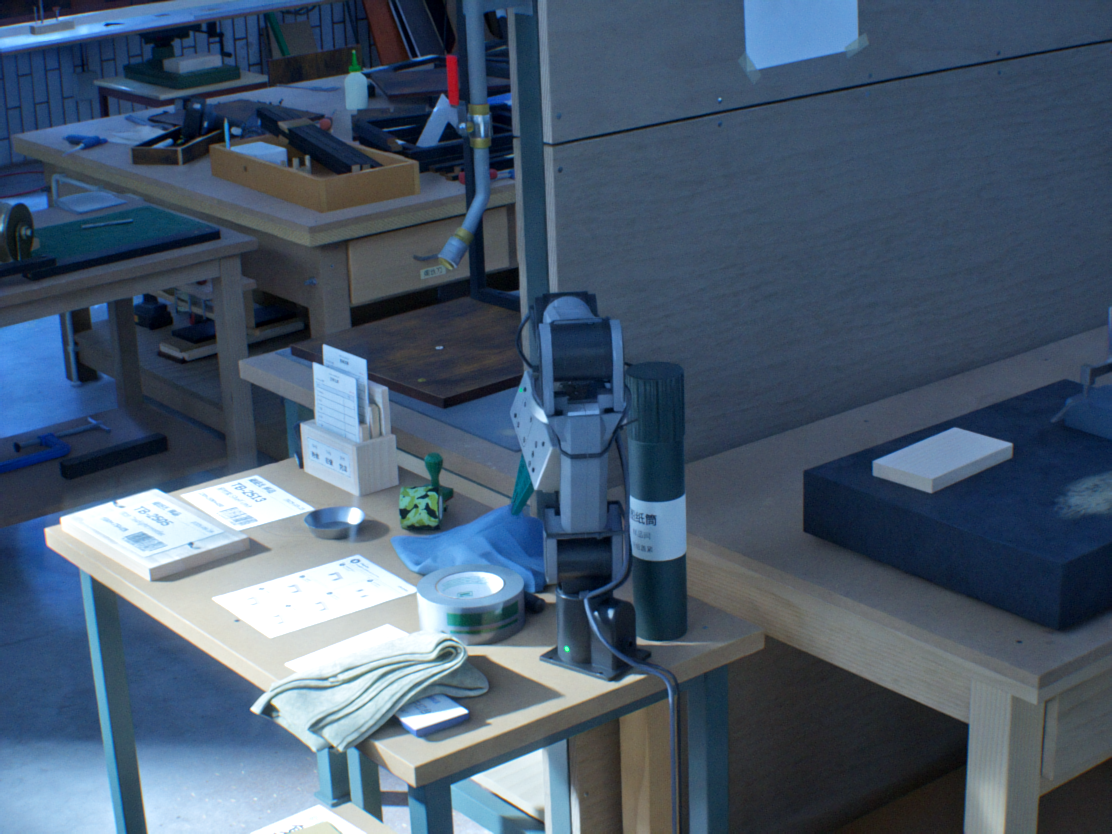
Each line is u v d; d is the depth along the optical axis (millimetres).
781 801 3139
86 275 4281
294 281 4821
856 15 2847
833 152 2882
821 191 2885
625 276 2698
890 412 2989
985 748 2299
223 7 8336
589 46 2573
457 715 2214
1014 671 2209
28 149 5715
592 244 2651
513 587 2440
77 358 5940
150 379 5590
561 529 2282
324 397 2912
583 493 2216
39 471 4643
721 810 2496
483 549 2565
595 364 2122
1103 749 2364
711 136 2734
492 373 3221
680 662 2348
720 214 2776
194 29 8207
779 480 2754
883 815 3134
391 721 2237
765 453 2851
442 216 4806
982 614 2335
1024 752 2291
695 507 2676
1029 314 3237
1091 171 3256
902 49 2921
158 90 8144
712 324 2814
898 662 2403
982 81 3043
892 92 2928
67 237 4585
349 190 4729
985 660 2241
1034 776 2315
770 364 2901
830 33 2824
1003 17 3041
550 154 2580
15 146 5784
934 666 2357
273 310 5827
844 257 2944
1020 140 3128
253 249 4511
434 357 3310
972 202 3090
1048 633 2279
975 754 2314
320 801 3647
